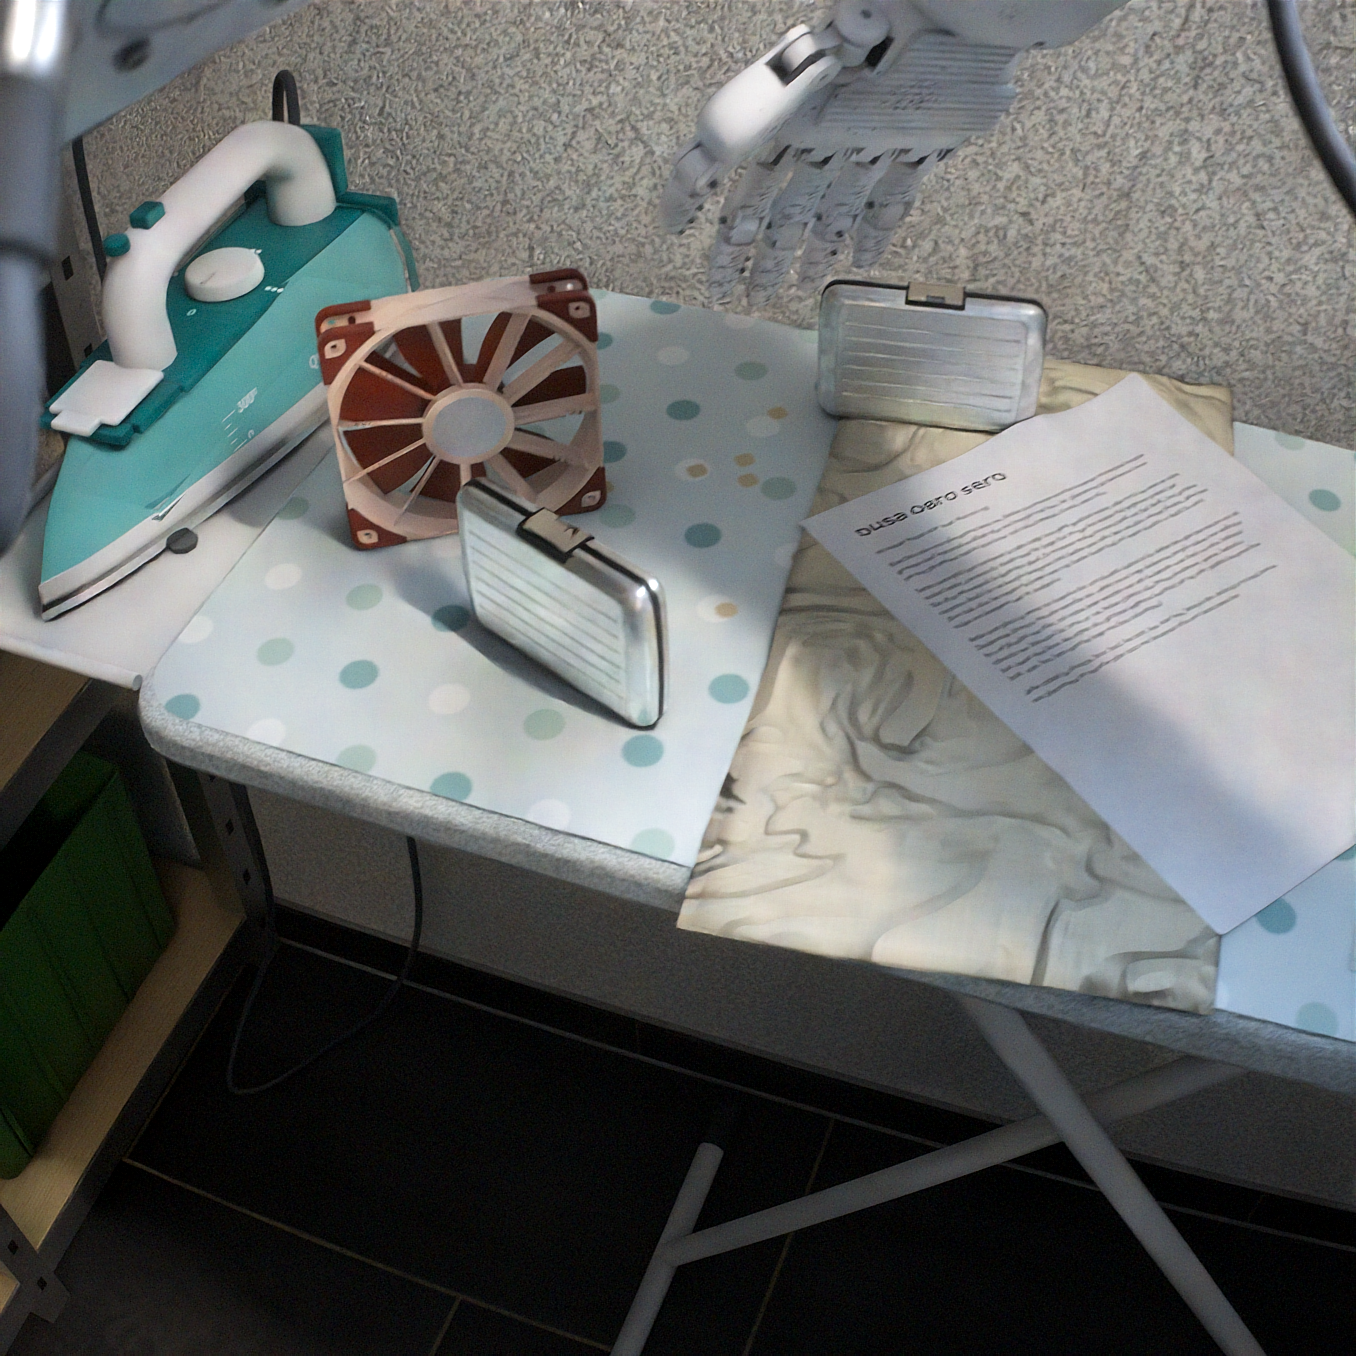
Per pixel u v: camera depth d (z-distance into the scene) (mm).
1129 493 778
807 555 747
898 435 810
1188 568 740
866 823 637
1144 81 767
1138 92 772
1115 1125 1393
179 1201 1452
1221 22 728
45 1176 1368
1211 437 812
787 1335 1362
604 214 941
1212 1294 1015
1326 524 766
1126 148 797
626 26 848
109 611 755
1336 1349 1319
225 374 783
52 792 1479
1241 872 616
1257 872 617
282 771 671
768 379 849
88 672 719
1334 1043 563
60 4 111
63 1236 1352
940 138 565
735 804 644
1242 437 815
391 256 873
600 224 947
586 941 1478
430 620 724
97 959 1426
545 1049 1576
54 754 1210
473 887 1484
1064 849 626
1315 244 792
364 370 712
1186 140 780
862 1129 1509
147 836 1649
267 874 1456
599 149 910
